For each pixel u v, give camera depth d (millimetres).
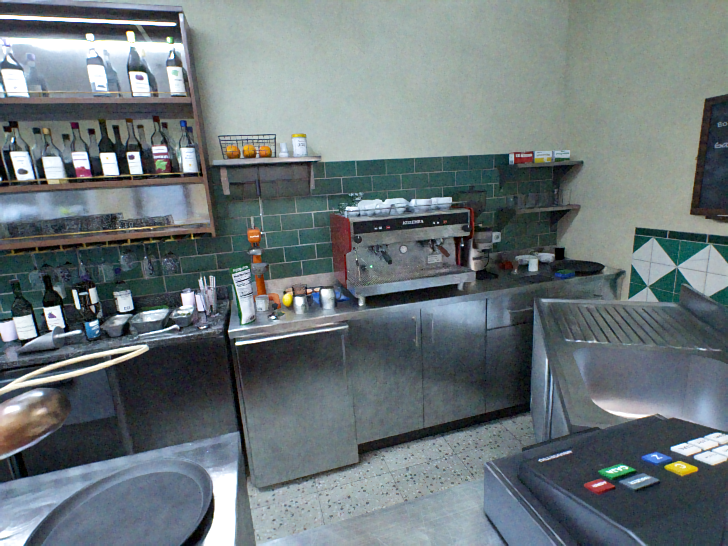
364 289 1992
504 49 2542
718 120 1857
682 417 1504
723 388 1380
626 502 482
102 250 2120
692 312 1814
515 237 2863
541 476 571
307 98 2260
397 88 2396
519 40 2559
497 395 2364
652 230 2246
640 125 2240
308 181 2357
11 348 1749
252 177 2262
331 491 1981
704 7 1867
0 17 1692
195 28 2034
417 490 1954
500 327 2281
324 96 2285
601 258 2605
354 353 2032
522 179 2780
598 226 2598
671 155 2096
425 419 2248
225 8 2054
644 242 2301
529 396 2440
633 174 2316
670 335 1611
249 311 1867
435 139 2533
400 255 2239
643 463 566
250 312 1870
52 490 873
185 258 2248
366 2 2245
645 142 2223
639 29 2179
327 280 2498
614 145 2413
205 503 793
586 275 2374
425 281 2083
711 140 1895
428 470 2083
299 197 2362
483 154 2653
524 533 574
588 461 592
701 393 1451
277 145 2266
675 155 2076
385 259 1997
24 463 1764
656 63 2113
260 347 1826
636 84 2233
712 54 1859
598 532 474
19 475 1725
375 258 2199
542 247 2926
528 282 2299
